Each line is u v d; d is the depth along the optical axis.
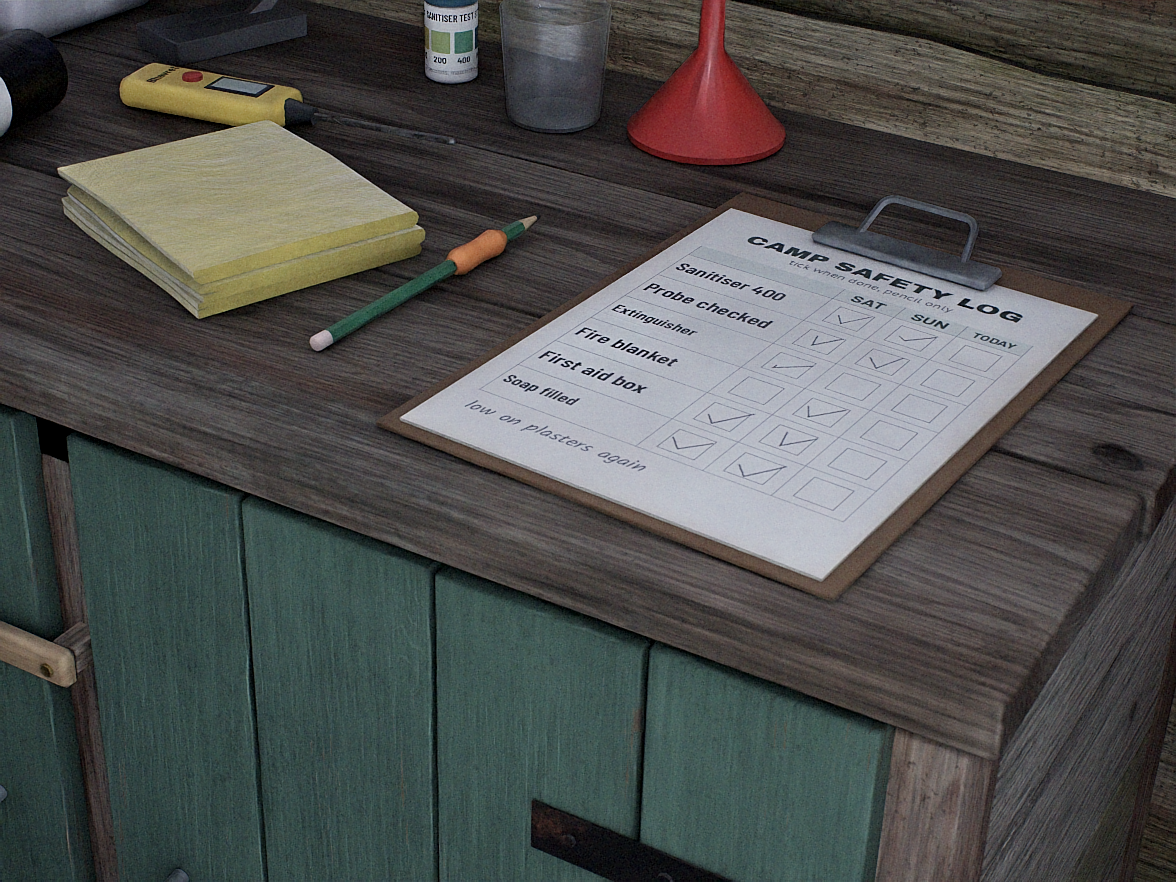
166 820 1.064
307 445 0.868
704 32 1.149
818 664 0.760
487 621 0.874
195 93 1.176
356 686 0.938
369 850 0.986
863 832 0.815
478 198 1.100
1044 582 0.792
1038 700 0.891
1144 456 0.879
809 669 0.764
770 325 0.967
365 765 0.959
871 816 0.812
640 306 0.980
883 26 1.213
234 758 1.010
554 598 0.816
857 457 0.861
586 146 1.170
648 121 1.166
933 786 0.812
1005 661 0.747
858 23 1.206
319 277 1.001
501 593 0.867
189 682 1.002
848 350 0.946
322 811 0.992
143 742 1.044
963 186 1.134
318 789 0.986
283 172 1.056
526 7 1.309
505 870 0.940
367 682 0.932
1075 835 1.087
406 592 0.892
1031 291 1.010
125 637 1.013
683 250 1.037
